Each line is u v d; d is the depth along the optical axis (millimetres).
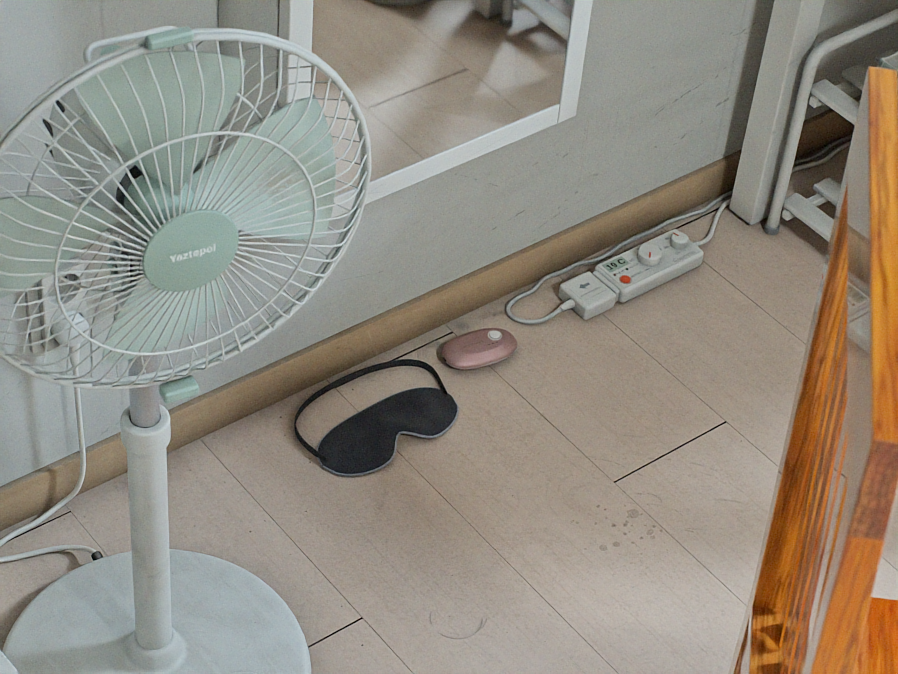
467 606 2288
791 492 1694
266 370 2452
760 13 2668
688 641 2276
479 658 2236
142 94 1581
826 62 2842
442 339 2601
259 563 2311
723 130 2781
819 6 2582
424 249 2517
